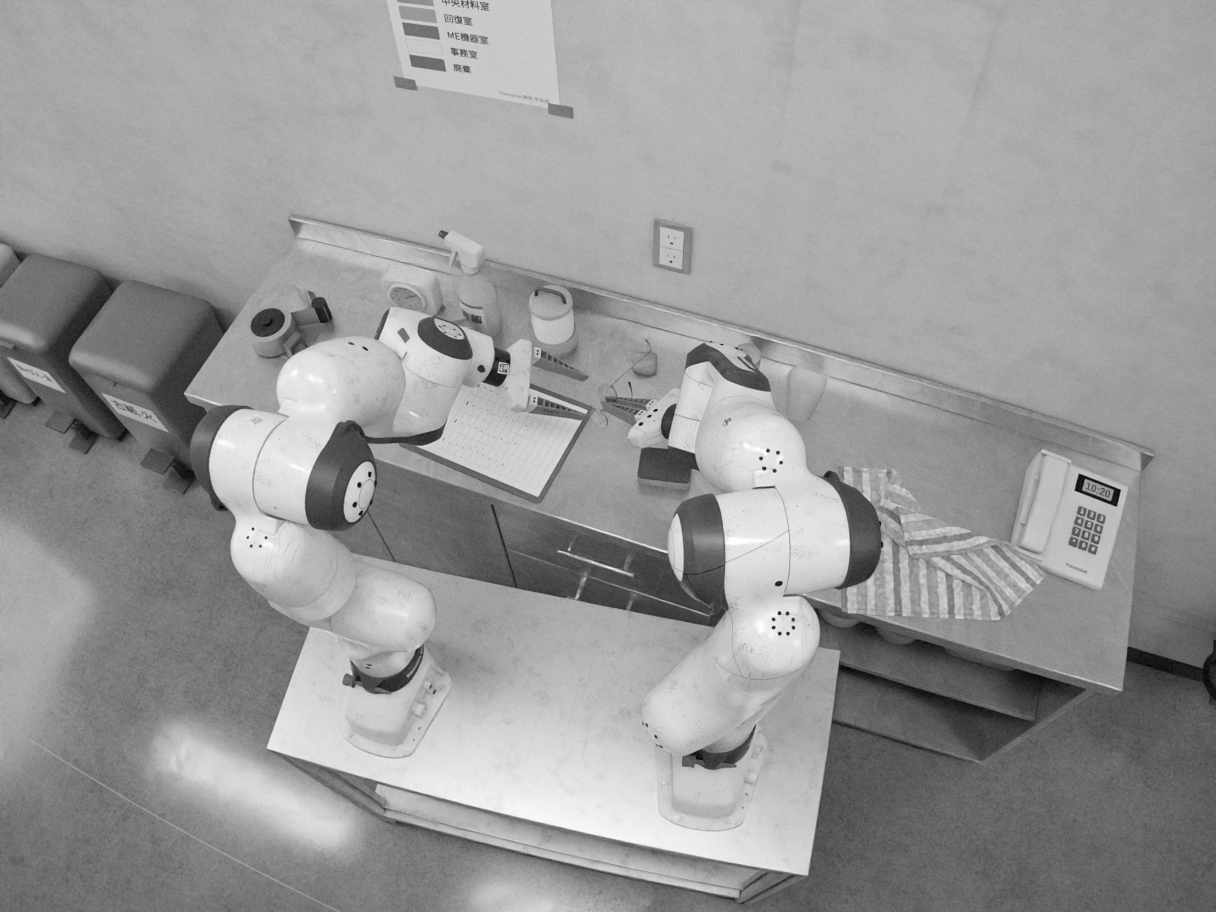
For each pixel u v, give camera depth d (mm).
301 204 1928
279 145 1779
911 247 1429
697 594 889
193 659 2377
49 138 2040
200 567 2524
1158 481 1646
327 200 1884
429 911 2030
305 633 2413
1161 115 1044
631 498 1634
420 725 1475
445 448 1697
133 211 2199
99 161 2053
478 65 1431
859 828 2098
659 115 1396
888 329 1610
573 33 1315
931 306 1521
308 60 1544
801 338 1721
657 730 1113
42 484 2689
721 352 1213
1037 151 1182
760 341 1749
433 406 1307
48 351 2316
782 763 1431
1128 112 1065
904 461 1654
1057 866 2005
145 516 2617
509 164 1608
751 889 1719
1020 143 1183
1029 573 1519
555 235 1730
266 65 1588
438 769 1444
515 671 1530
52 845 2093
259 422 950
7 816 2129
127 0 1539
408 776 1439
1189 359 1366
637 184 1541
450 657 1546
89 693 2323
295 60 1554
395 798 2035
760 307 1691
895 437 1682
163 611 2453
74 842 2100
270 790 2188
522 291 1890
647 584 1778
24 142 2094
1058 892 1971
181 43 1603
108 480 2688
